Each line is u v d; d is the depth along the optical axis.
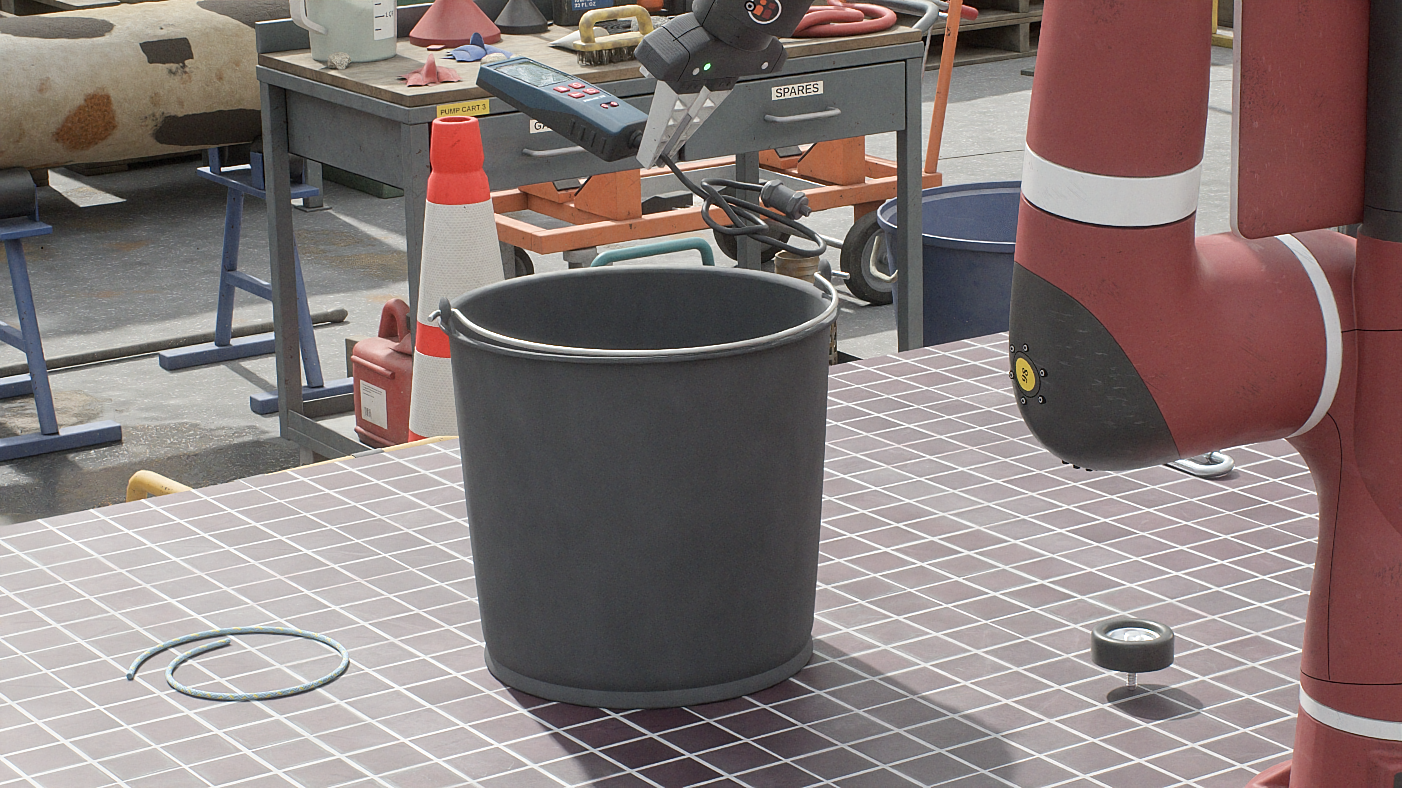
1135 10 1.884
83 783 2.243
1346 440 2.058
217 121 6.156
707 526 2.319
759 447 2.322
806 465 2.371
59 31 5.996
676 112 2.354
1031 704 2.349
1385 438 2.026
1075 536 2.729
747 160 5.870
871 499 2.844
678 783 2.218
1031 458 2.955
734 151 5.251
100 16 6.064
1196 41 1.905
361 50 5.202
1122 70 1.898
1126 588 2.596
